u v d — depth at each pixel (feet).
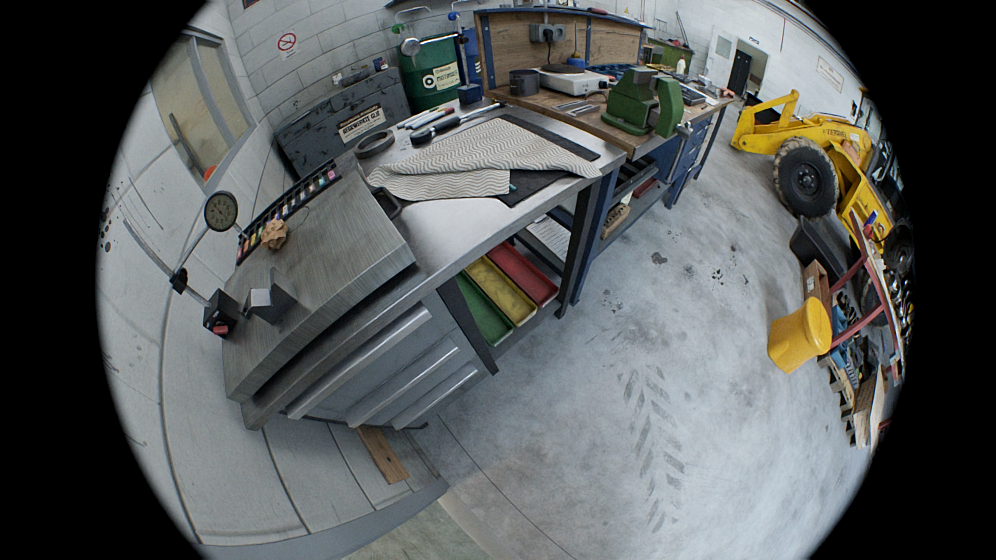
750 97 8.455
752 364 3.156
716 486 2.202
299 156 4.785
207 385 0.646
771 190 5.815
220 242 1.334
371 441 2.076
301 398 0.954
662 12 9.211
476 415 3.394
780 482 1.626
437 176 1.498
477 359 2.496
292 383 0.864
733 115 10.269
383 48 5.271
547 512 2.546
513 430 3.248
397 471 2.027
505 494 2.745
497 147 1.587
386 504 1.481
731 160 6.687
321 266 0.984
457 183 1.436
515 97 2.221
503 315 3.599
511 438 3.188
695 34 10.223
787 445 2.020
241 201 1.978
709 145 4.805
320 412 1.245
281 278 0.835
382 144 1.779
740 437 2.536
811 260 3.635
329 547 0.624
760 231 4.773
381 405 1.512
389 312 1.061
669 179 1.876
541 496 2.692
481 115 1.994
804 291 3.599
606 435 3.070
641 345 3.713
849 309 2.172
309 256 1.029
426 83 5.959
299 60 3.707
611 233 4.159
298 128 4.258
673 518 2.114
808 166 3.624
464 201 1.352
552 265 3.973
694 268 4.357
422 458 2.900
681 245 4.674
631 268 4.474
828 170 2.661
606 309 4.100
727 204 5.332
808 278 3.528
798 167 4.089
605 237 4.070
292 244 1.099
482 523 2.499
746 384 3.001
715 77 11.450
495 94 2.359
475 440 3.199
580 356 3.737
